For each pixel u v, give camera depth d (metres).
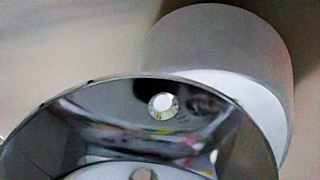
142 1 0.258
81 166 0.130
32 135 0.137
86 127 0.138
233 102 0.140
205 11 0.236
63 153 0.140
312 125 0.301
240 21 0.236
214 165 0.145
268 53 0.239
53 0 0.261
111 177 0.129
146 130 0.140
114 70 0.286
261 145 0.144
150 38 0.250
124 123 0.138
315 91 0.286
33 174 0.141
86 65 0.286
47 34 0.275
